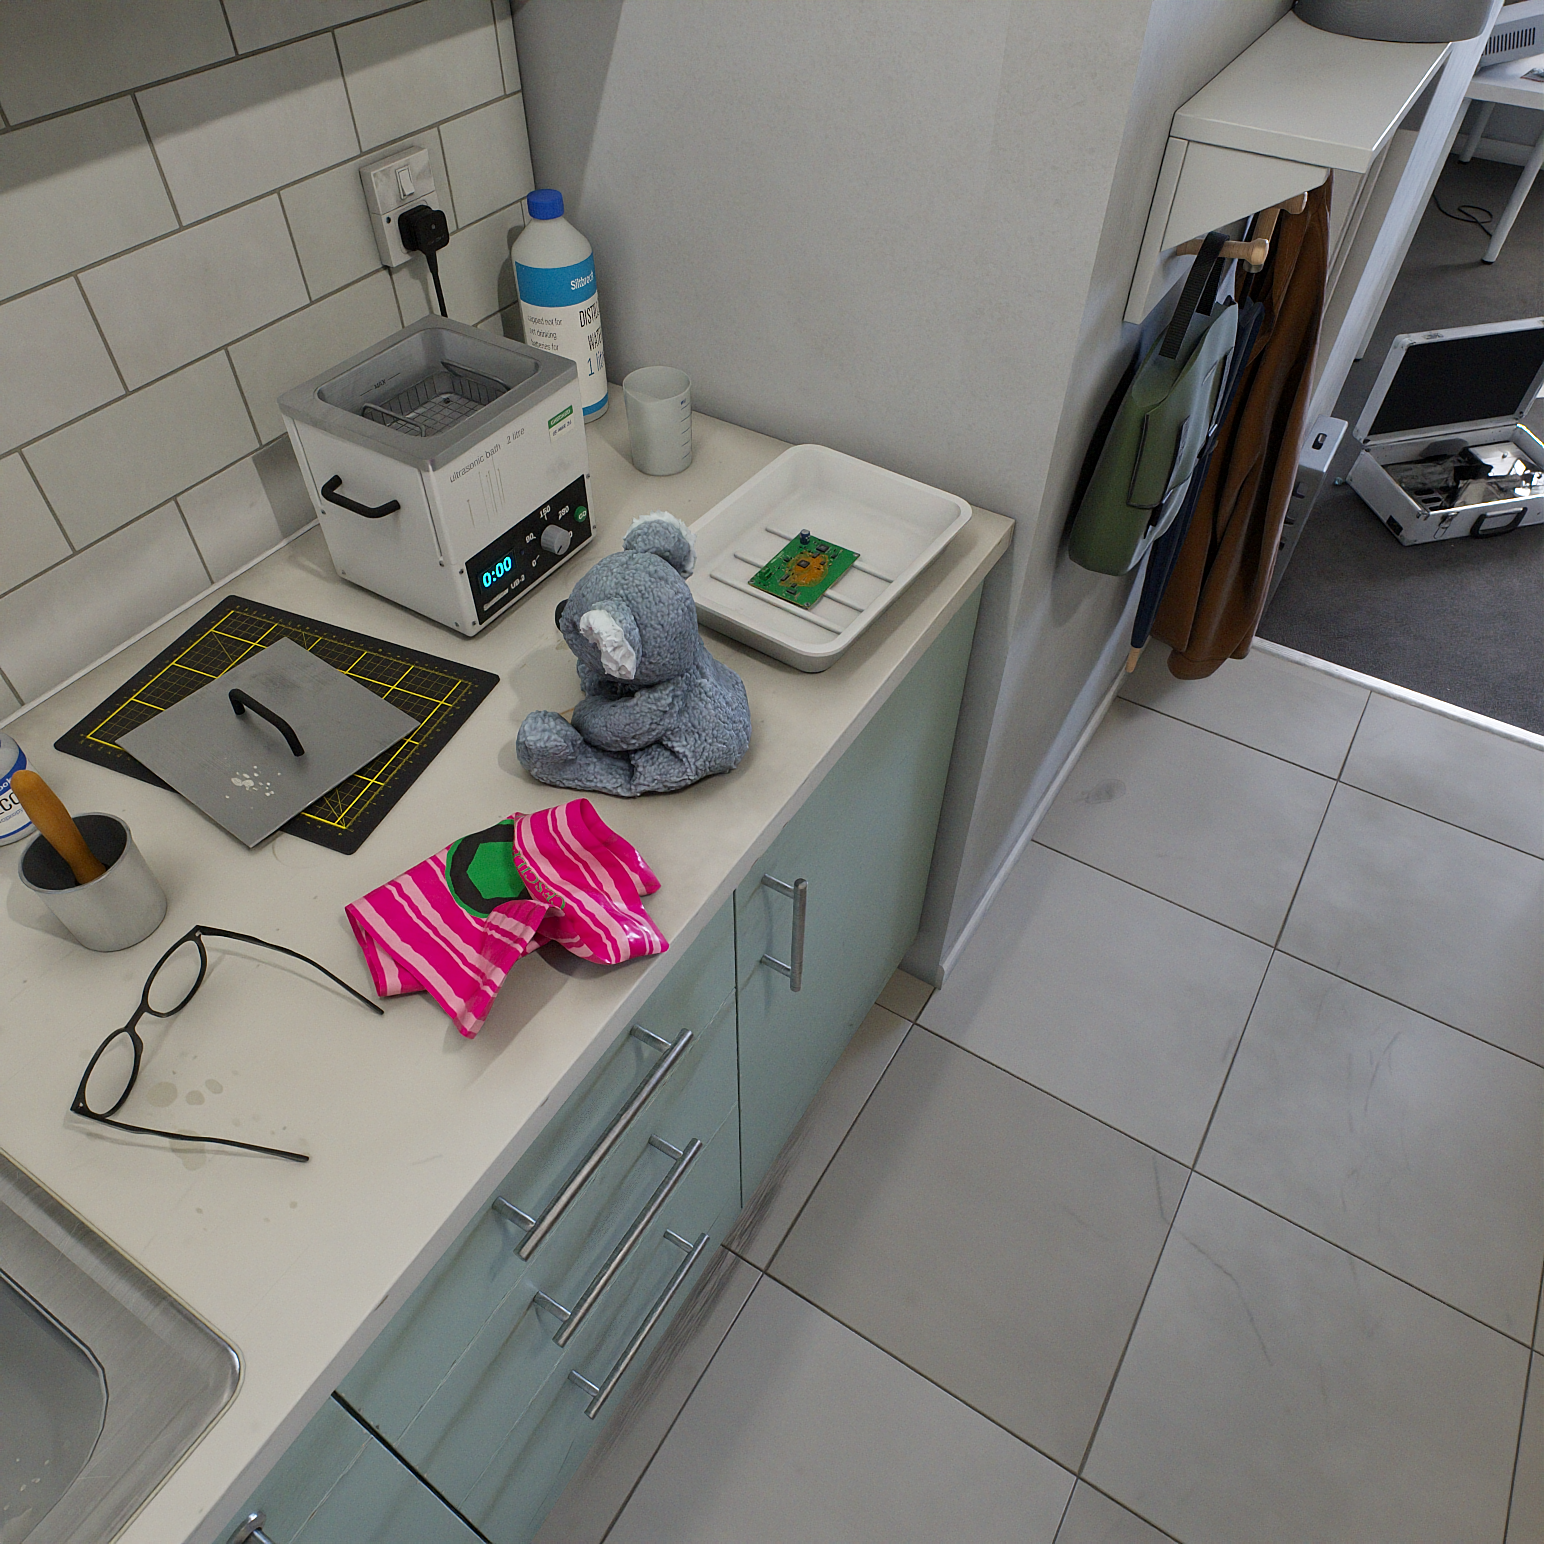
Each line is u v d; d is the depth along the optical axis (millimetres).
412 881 803
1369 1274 1531
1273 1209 1590
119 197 866
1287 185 983
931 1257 1539
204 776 899
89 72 814
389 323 1135
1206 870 1999
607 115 1131
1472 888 1978
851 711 975
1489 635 2445
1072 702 1890
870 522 1161
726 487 1208
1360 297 2100
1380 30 1136
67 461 912
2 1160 694
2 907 826
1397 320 3457
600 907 779
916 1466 1371
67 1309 636
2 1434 816
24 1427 819
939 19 911
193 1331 628
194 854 861
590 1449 1380
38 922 818
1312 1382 1439
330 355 1090
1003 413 1105
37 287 842
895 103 972
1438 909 1946
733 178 1100
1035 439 1104
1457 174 4284
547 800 902
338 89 986
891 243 1055
